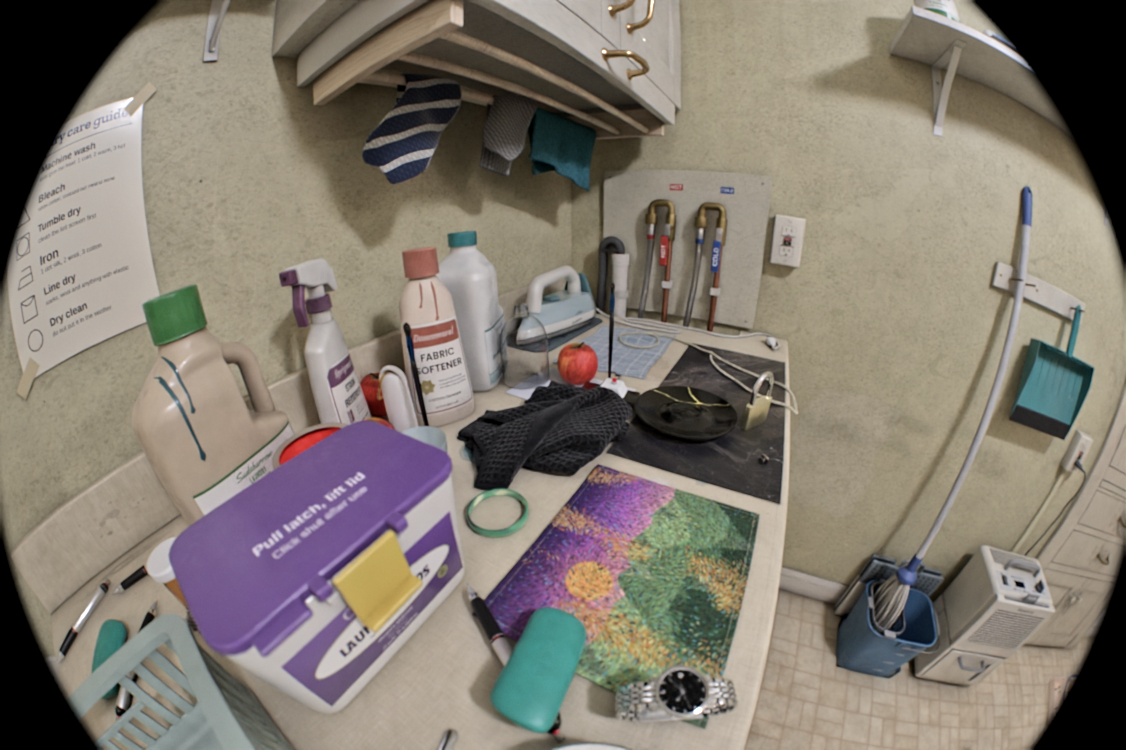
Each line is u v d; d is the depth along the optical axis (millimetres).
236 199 323
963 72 312
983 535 706
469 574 306
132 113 154
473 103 595
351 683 191
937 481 762
